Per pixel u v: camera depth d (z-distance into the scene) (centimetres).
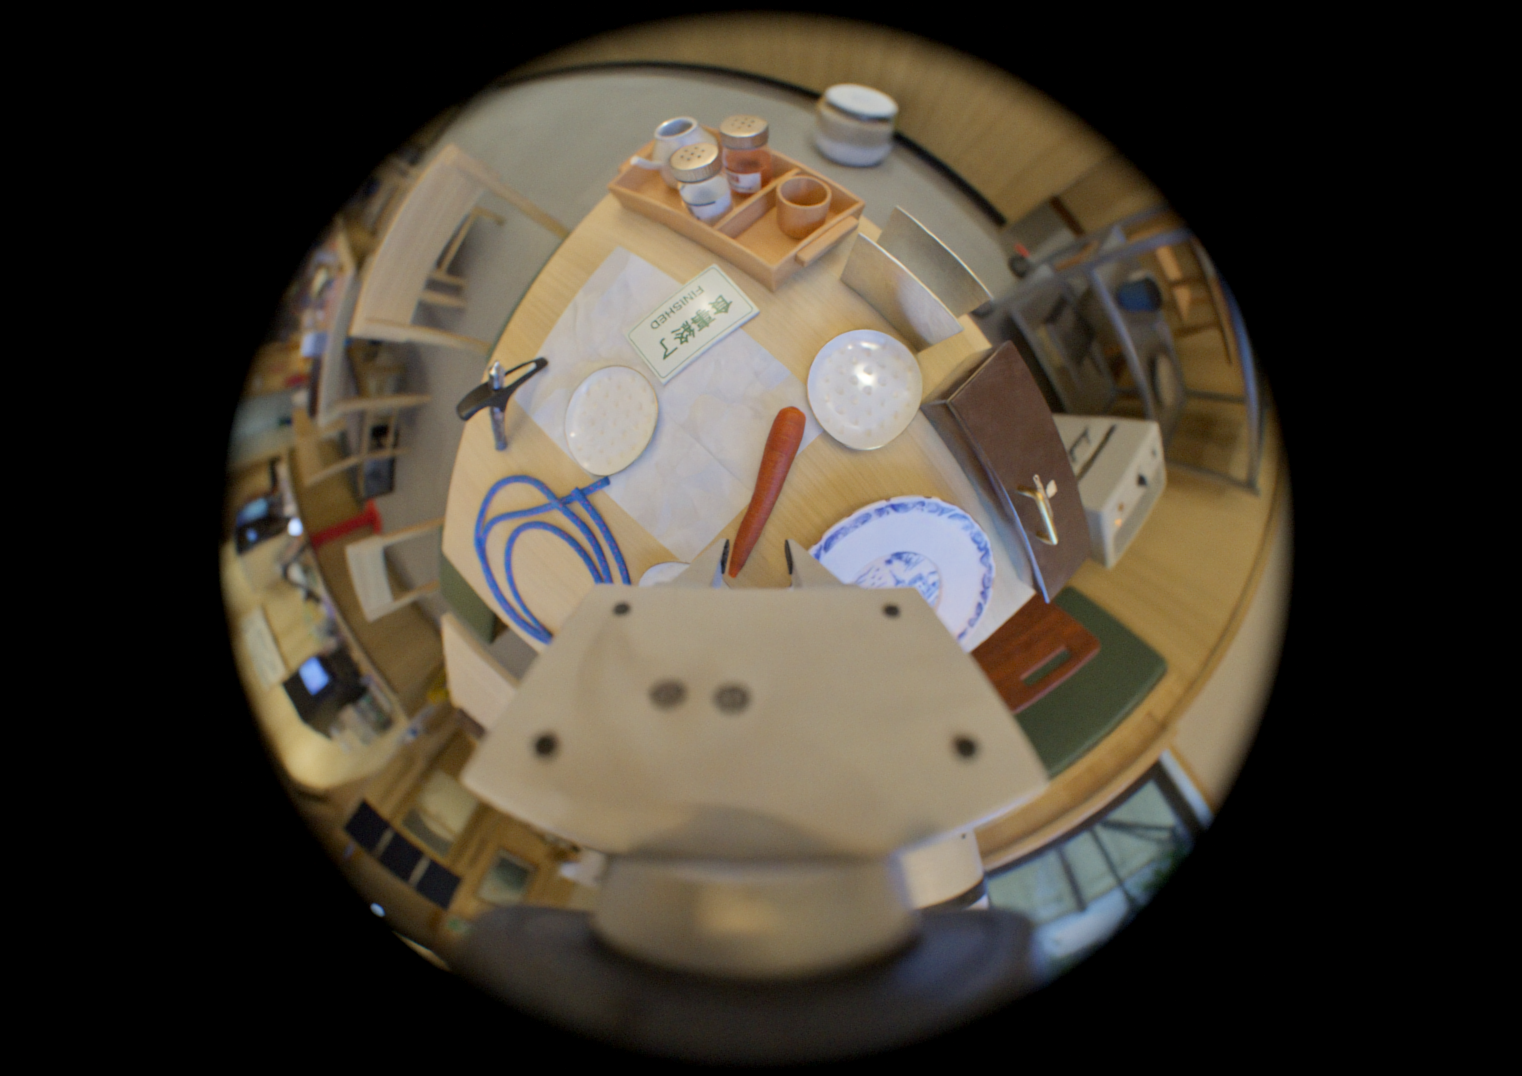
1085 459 42.7
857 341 20.0
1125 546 34.3
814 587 11.5
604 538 27.9
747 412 23.4
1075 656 27.8
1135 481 28.8
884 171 44.2
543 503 28.0
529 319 19.9
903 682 5.9
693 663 6.7
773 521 27.0
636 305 19.9
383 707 85.2
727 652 7.1
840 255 17.2
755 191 13.4
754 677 6.3
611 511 27.8
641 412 23.5
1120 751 17.6
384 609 49.8
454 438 95.3
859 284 16.9
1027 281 44.8
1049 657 32.1
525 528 28.3
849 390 21.7
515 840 117.9
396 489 110.0
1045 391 71.8
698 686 6.0
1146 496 29.1
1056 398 71.7
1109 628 32.5
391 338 18.8
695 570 13.6
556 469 26.4
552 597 33.0
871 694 5.7
